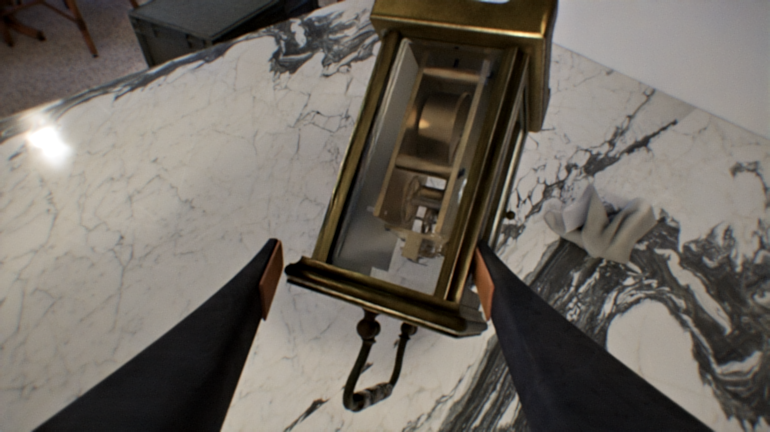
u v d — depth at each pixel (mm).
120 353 535
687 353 540
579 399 100
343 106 856
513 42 167
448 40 178
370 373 521
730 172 745
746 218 680
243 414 491
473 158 165
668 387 513
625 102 871
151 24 1689
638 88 902
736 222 675
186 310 573
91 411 96
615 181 730
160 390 101
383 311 159
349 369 524
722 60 796
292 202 695
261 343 544
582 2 928
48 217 671
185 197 700
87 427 92
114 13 2650
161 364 109
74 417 94
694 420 96
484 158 163
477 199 164
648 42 871
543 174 739
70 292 588
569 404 99
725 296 592
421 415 492
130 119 825
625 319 569
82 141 784
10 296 584
